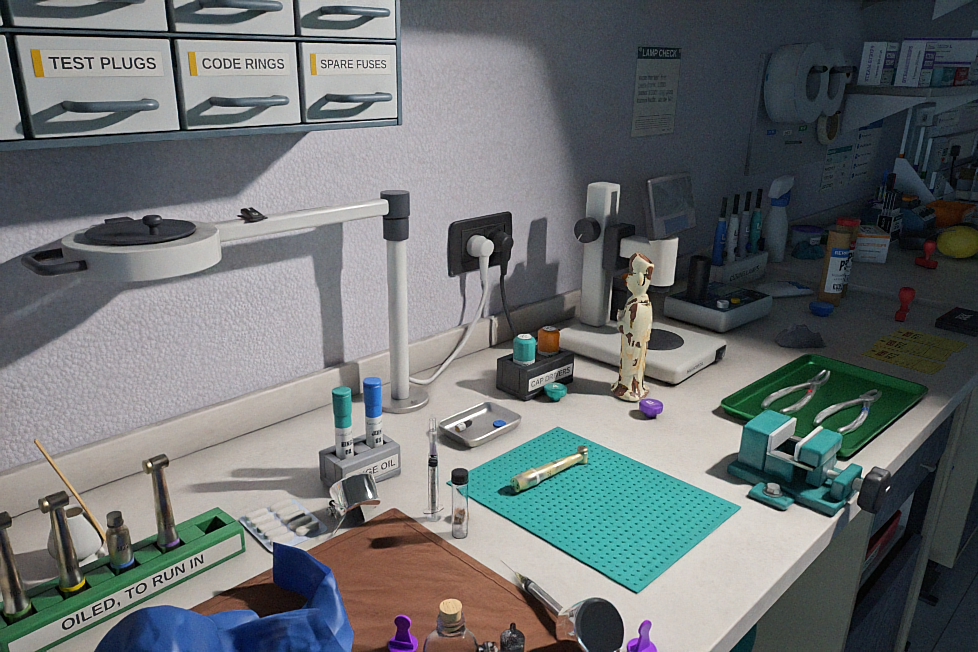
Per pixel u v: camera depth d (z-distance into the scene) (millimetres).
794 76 1653
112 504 807
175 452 894
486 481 858
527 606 666
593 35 1269
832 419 1019
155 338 858
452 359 1175
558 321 1377
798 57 1655
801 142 1846
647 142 1465
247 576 700
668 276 1157
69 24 586
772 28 1706
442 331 1183
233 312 920
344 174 984
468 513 789
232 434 944
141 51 628
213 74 676
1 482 764
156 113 650
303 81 742
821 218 2166
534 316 1322
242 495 827
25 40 568
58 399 799
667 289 1172
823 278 1486
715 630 644
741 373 1171
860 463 915
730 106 1660
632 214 1492
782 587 725
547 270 1343
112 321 819
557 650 618
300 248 965
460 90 1090
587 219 1185
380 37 792
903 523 1609
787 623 1332
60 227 758
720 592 690
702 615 661
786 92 1674
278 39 715
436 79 1053
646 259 1023
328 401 1040
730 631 648
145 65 633
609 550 742
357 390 1073
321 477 855
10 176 716
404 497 829
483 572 709
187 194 842
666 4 1395
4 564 586
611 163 1398
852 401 1053
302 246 967
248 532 764
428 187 1094
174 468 878
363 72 787
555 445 940
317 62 746
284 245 948
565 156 1298
